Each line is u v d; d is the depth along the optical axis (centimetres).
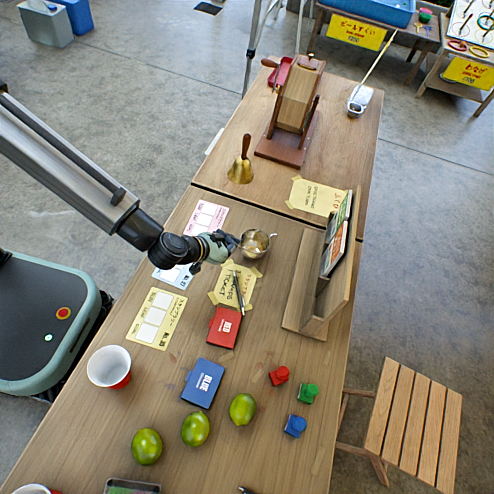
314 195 114.0
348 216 80.2
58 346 115.3
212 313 84.5
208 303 85.9
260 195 110.2
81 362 73.5
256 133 128.4
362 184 121.1
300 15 286.8
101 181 55.5
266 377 77.7
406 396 107.2
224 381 75.8
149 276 87.6
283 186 114.3
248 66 180.3
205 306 85.3
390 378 109.7
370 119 146.1
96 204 57.3
